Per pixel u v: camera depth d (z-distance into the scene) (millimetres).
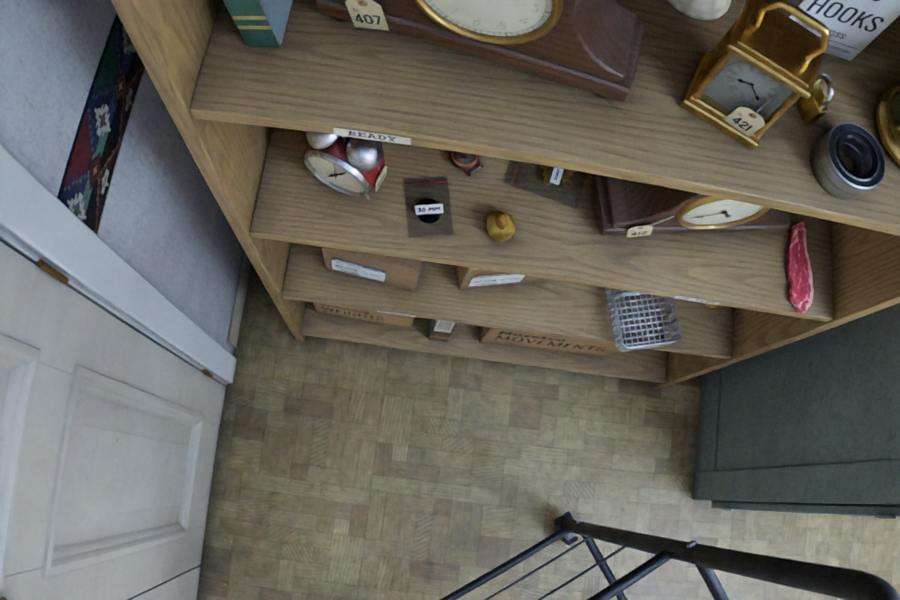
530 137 647
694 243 1021
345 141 880
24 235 634
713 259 1018
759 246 1031
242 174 874
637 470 1740
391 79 648
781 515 1745
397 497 1675
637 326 1351
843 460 1138
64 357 789
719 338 1362
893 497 980
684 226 988
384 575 1629
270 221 969
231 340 1658
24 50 591
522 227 1000
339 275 1321
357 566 1629
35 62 616
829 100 640
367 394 1723
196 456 1461
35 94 629
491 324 1326
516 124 649
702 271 1012
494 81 657
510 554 1667
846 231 1007
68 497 843
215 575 1590
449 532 1667
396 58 653
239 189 871
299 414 1697
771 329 1214
